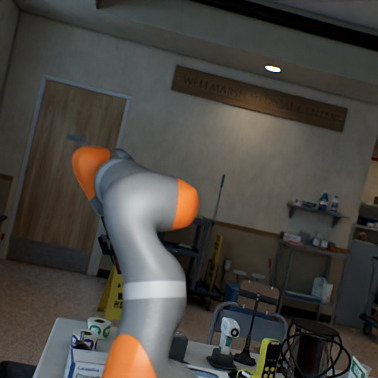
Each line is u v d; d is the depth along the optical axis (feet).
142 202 3.717
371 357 18.369
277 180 21.677
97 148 4.996
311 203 21.293
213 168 21.291
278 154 21.642
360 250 22.539
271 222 21.707
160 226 3.850
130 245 3.660
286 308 21.907
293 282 21.923
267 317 19.365
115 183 3.784
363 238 23.841
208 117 21.186
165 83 20.899
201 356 6.532
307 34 18.577
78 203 20.658
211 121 21.209
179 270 3.763
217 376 5.265
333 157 21.968
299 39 18.544
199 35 18.058
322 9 18.041
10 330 13.010
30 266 20.070
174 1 17.900
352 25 18.746
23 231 20.414
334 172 21.998
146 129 20.863
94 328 6.310
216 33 18.135
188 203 3.899
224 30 18.170
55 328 6.359
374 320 21.471
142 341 3.453
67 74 20.372
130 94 20.727
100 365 4.796
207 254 21.381
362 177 22.173
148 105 20.839
